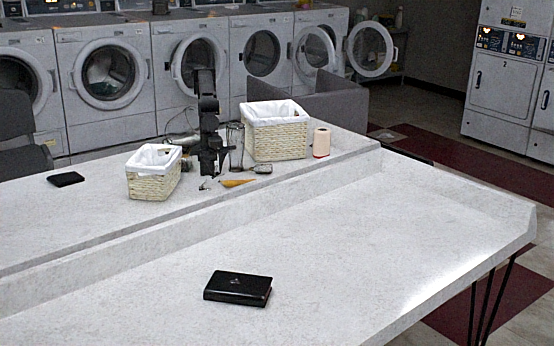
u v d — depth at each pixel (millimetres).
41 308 1542
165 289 1648
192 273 1728
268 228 2004
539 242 3722
